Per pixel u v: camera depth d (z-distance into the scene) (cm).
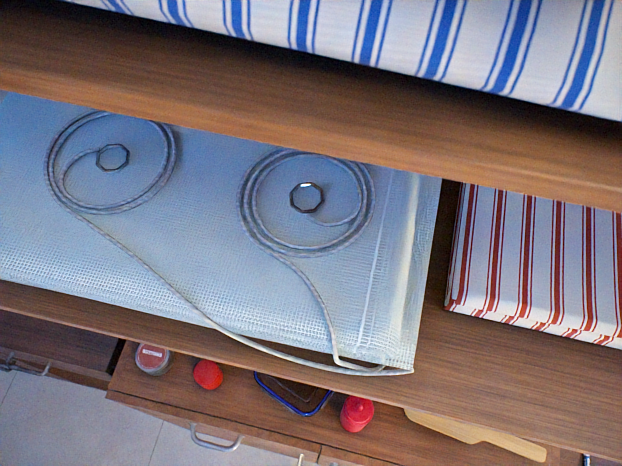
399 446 100.9
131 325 50.1
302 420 103.0
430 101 23.8
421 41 20.6
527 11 20.0
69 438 186.1
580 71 20.4
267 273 46.0
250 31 22.0
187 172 51.0
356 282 45.5
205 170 51.1
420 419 99.2
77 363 116.0
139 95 24.1
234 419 103.2
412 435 101.7
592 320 45.3
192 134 53.2
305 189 49.8
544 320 46.0
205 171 51.2
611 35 20.3
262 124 23.6
